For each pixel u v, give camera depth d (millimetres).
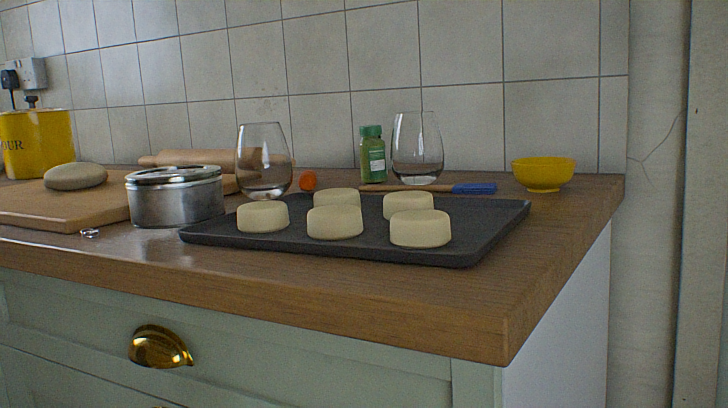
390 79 1069
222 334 601
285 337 544
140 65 1411
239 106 1272
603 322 909
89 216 733
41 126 1320
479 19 962
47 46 1594
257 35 1207
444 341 412
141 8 1370
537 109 943
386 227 632
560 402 650
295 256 555
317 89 1157
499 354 391
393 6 1037
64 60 1566
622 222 921
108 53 1465
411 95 1054
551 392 606
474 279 458
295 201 819
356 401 525
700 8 792
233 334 592
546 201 732
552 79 921
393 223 550
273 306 492
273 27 1182
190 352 634
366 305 441
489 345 394
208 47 1285
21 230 758
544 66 923
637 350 949
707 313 865
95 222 740
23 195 938
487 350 395
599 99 891
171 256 583
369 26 1069
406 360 477
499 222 622
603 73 880
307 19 1136
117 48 1443
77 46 1525
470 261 481
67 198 875
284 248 566
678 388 908
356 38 1088
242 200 877
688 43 823
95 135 1560
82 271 633
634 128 880
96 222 741
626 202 911
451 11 984
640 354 948
